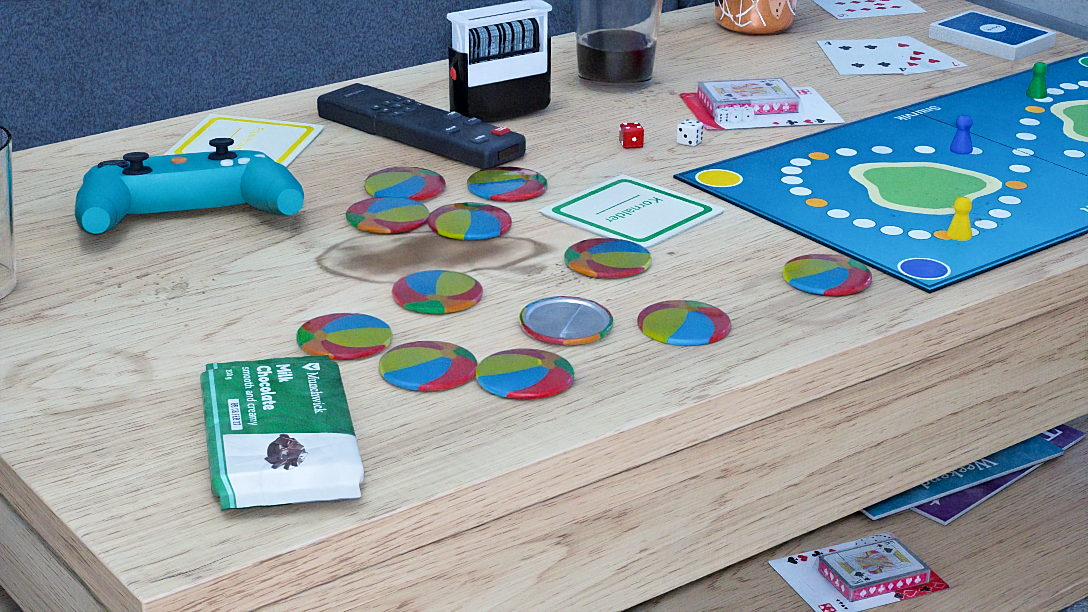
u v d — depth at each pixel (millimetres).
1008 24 1718
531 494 1051
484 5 2707
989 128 1508
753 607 1454
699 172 1414
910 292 1243
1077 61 1658
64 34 2343
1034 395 1352
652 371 1139
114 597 949
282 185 1298
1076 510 1586
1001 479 1619
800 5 1799
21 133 2355
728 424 1129
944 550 1529
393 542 1002
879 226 1331
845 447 1243
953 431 1309
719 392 1117
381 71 2641
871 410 1246
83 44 2364
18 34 2308
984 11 1792
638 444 1088
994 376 1315
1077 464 1653
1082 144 1480
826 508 1254
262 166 1320
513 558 1095
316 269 1258
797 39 1707
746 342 1175
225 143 1343
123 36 2392
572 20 2812
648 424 1087
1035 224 1339
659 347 1167
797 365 1150
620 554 1149
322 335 1160
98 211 1263
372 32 2612
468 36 1464
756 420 1143
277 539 970
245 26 2491
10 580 1162
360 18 2593
